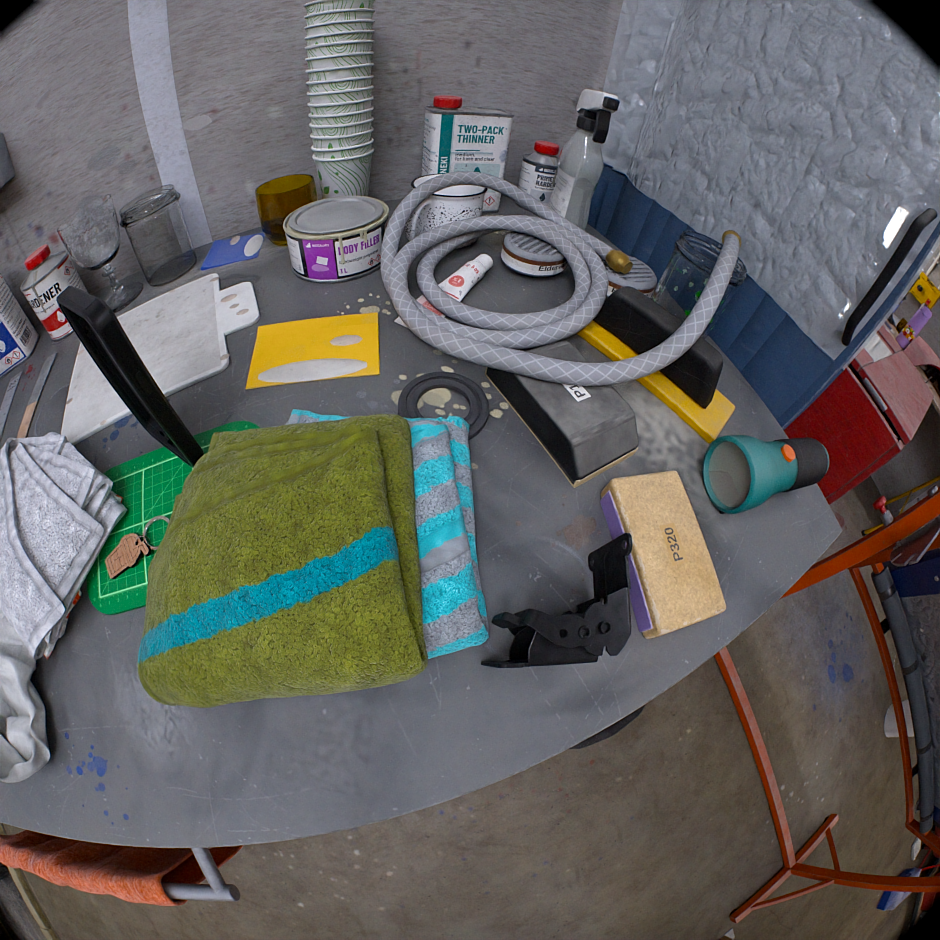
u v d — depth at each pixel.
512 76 0.374
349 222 0.364
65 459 0.221
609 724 0.215
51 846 0.126
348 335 0.352
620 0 0.237
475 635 0.211
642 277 0.394
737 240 0.295
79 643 0.199
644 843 0.774
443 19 0.269
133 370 0.176
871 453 0.328
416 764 0.199
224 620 0.179
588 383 0.289
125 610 0.216
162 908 0.486
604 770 0.905
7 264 0.260
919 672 0.426
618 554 0.227
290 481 0.212
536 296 0.409
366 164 0.395
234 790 0.175
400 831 0.797
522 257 0.394
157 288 0.399
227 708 0.201
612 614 0.204
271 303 0.379
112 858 0.148
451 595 0.211
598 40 0.317
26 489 0.195
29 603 0.166
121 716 0.182
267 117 0.332
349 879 0.700
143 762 0.170
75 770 0.148
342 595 0.184
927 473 1.133
